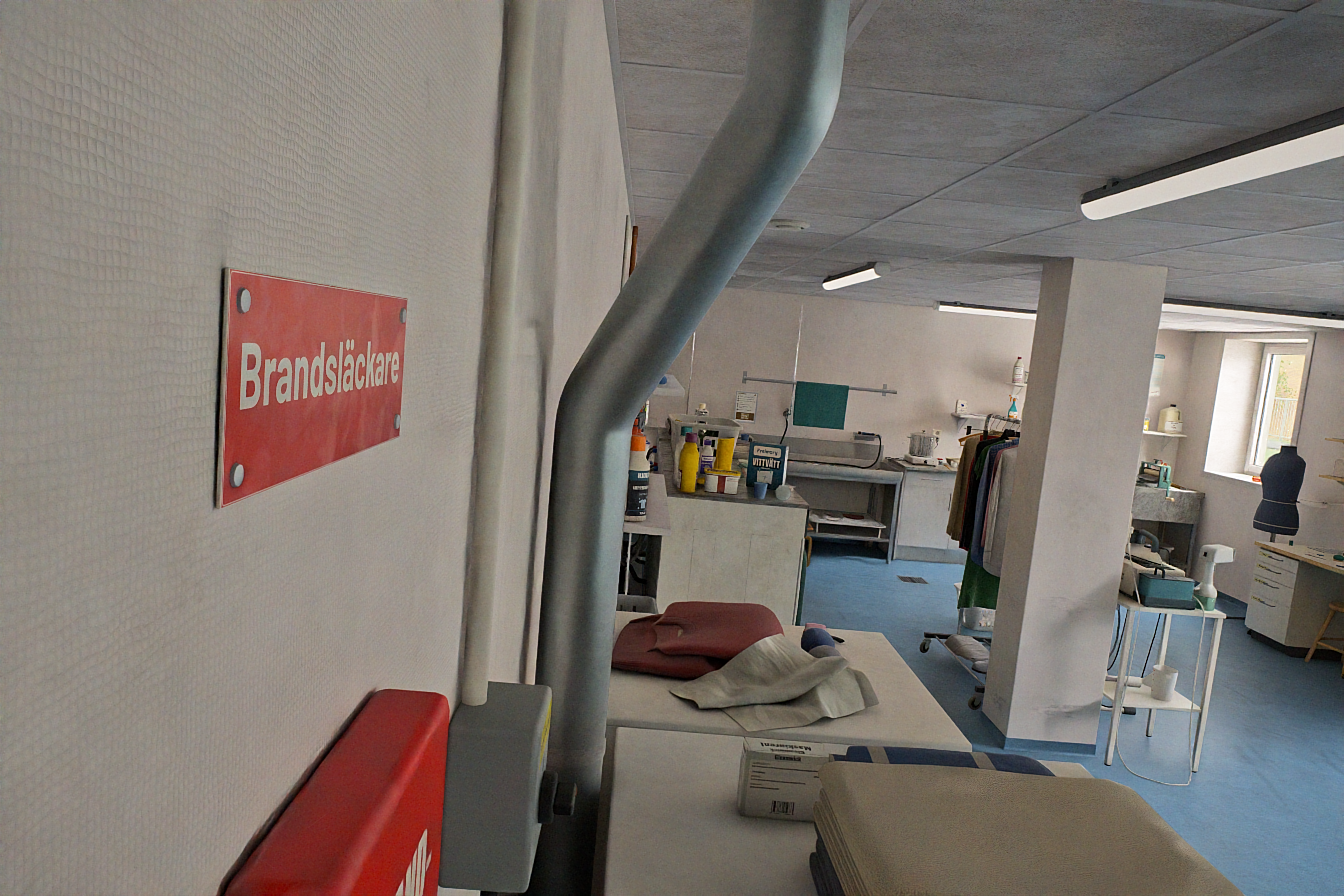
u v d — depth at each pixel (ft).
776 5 3.012
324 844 1.072
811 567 26.742
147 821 0.819
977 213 11.043
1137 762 15.082
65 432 0.652
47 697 0.658
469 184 1.969
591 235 5.922
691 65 6.210
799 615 14.627
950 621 22.424
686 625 6.216
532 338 3.309
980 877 2.839
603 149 6.357
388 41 1.317
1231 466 28.845
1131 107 6.224
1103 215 8.714
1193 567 29.036
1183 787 14.294
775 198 3.249
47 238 0.614
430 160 1.618
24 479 0.613
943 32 5.155
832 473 27.679
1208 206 9.319
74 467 0.666
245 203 0.906
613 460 3.841
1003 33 5.084
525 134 2.239
